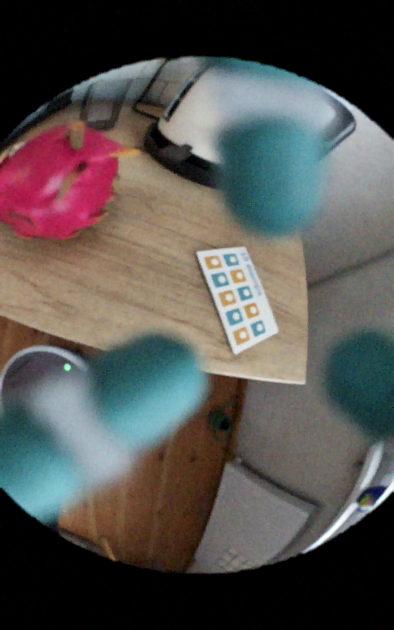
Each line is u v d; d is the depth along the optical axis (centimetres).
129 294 14.0
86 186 8.2
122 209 15.2
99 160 7.7
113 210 14.9
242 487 67.8
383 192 27.6
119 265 14.1
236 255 18.8
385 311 47.0
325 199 40.3
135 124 18.9
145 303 14.3
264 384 97.4
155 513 72.2
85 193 8.5
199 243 17.7
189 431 96.0
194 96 10.1
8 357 65.1
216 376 110.3
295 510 38.0
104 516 58.9
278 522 39.1
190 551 63.7
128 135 17.8
